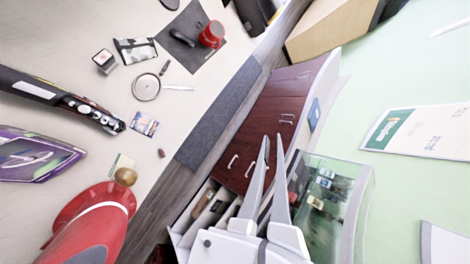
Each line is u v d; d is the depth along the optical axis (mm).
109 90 389
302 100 1266
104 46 366
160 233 1526
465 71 1111
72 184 378
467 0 1421
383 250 808
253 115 1736
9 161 309
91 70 359
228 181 1385
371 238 831
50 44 329
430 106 1043
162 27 437
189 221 1589
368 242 829
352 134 1123
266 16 309
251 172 1258
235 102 1805
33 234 373
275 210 87
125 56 385
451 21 1366
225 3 317
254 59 1892
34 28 322
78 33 344
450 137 932
